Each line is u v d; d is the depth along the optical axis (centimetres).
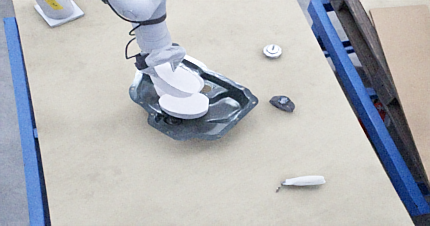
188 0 158.4
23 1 157.2
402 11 179.9
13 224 208.3
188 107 133.5
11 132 228.0
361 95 181.1
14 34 168.7
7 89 238.6
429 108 161.2
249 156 133.0
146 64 113.5
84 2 157.4
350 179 130.3
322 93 142.6
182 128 133.9
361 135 136.3
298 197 127.8
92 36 151.3
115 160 132.1
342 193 128.4
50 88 142.5
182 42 150.7
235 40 151.2
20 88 158.8
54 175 130.1
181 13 155.9
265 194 128.0
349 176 130.6
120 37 151.3
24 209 211.2
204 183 129.3
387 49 172.1
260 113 139.3
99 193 127.8
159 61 105.0
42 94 141.5
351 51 229.3
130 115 138.6
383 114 199.6
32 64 146.2
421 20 178.1
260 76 145.1
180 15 155.5
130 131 136.2
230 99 141.1
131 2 90.1
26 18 154.1
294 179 125.8
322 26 196.9
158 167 131.3
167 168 131.2
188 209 126.0
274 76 145.2
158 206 126.3
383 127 175.0
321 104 140.8
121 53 148.5
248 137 135.7
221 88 139.8
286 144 134.8
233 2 158.2
